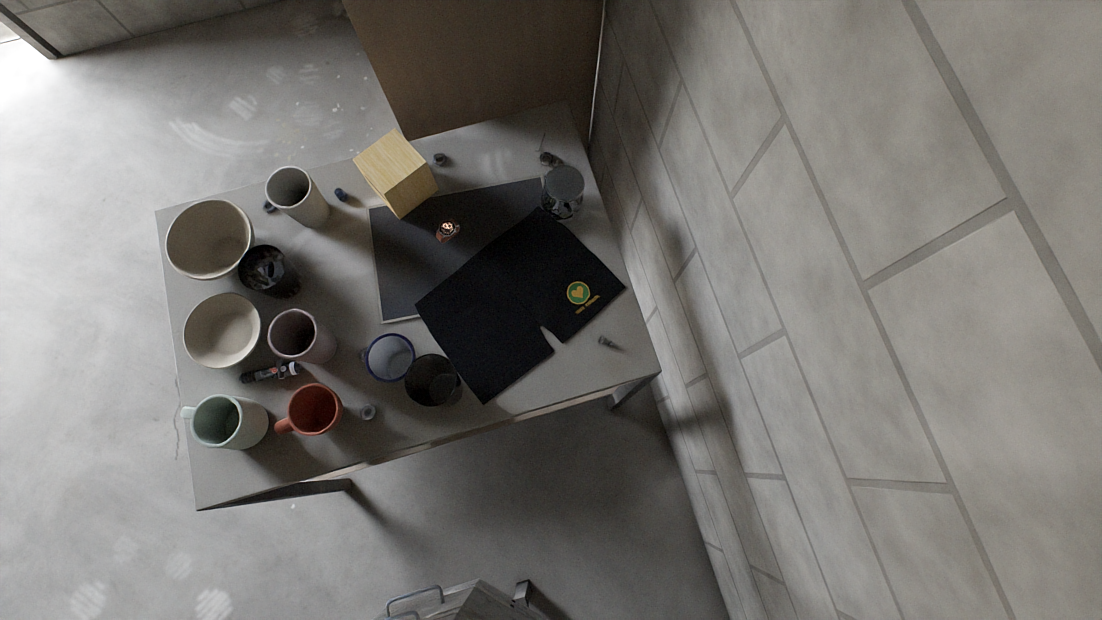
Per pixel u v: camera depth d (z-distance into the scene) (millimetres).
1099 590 412
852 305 608
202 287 1099
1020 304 409
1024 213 386
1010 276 410
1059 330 385
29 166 1974
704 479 1432
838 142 554
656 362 1050
